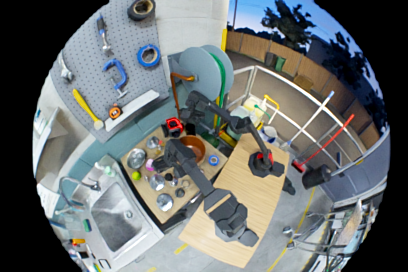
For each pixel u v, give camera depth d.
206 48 0.442
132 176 0.558
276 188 0.698
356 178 0.657
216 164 0.669
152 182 0.573
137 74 0.411
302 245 0.906
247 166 0.782
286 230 1.024
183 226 1.142
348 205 0.799
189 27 0.401
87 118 0.315
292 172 1.555
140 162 0.644
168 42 0.409
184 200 0.562
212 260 0.916
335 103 4.177
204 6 0.309
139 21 0.204
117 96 0.400
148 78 0.476
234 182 0.720
